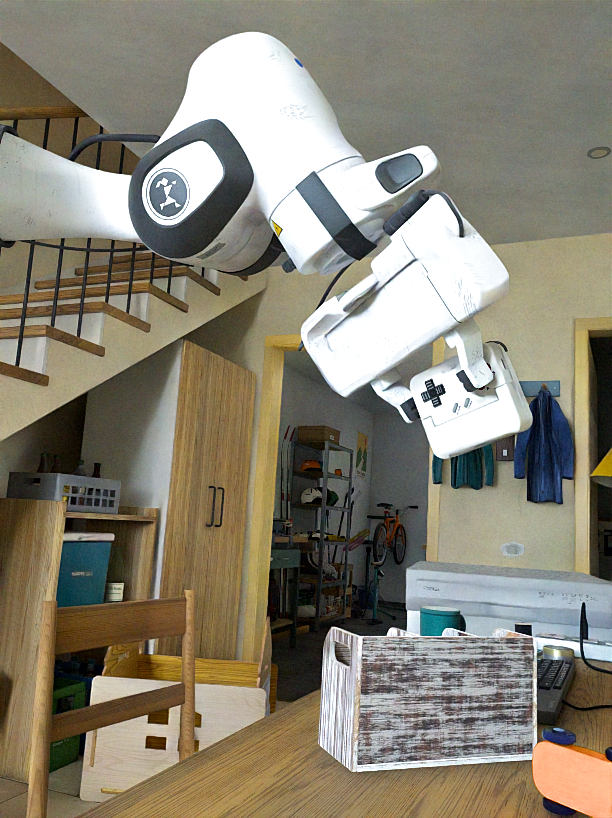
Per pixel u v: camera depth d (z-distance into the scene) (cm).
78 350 273.9
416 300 49.1
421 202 46.8
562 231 355.1
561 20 212.0
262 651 255.1
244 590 398.7
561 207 329.6
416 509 907.7
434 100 254.1
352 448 871.3
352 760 72.7
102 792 241.2
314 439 688.4
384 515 836.9
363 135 279.3
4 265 364.0
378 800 65.7
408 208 47.6
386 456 935.6
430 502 364.3
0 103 362.9
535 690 81.9
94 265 426.1
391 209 52.3
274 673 288.2
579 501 336.4
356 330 55.9
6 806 235.6
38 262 385.8
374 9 211.9
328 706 79.4
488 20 213.6
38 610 267.3
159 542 331.7
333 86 249.6
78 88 260.8
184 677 140.9
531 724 81.1
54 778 261.7
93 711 120.2
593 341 546.0
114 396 357.1
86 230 66.9
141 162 53.6
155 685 247.7
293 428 703.9
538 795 69.8
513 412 50.4
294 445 692.4
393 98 254.4
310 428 692.0
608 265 351.2
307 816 61.1
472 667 79.3
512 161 292.0
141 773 243.2
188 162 51.3
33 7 220.7
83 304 280.9
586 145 277.2
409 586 214.9
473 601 210.1
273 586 551.3
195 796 63.9
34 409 252.5
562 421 331.4
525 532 344.9
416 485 913.0
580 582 204.8
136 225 54.7
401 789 68.8
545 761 66.7
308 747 79.7
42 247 388.7
